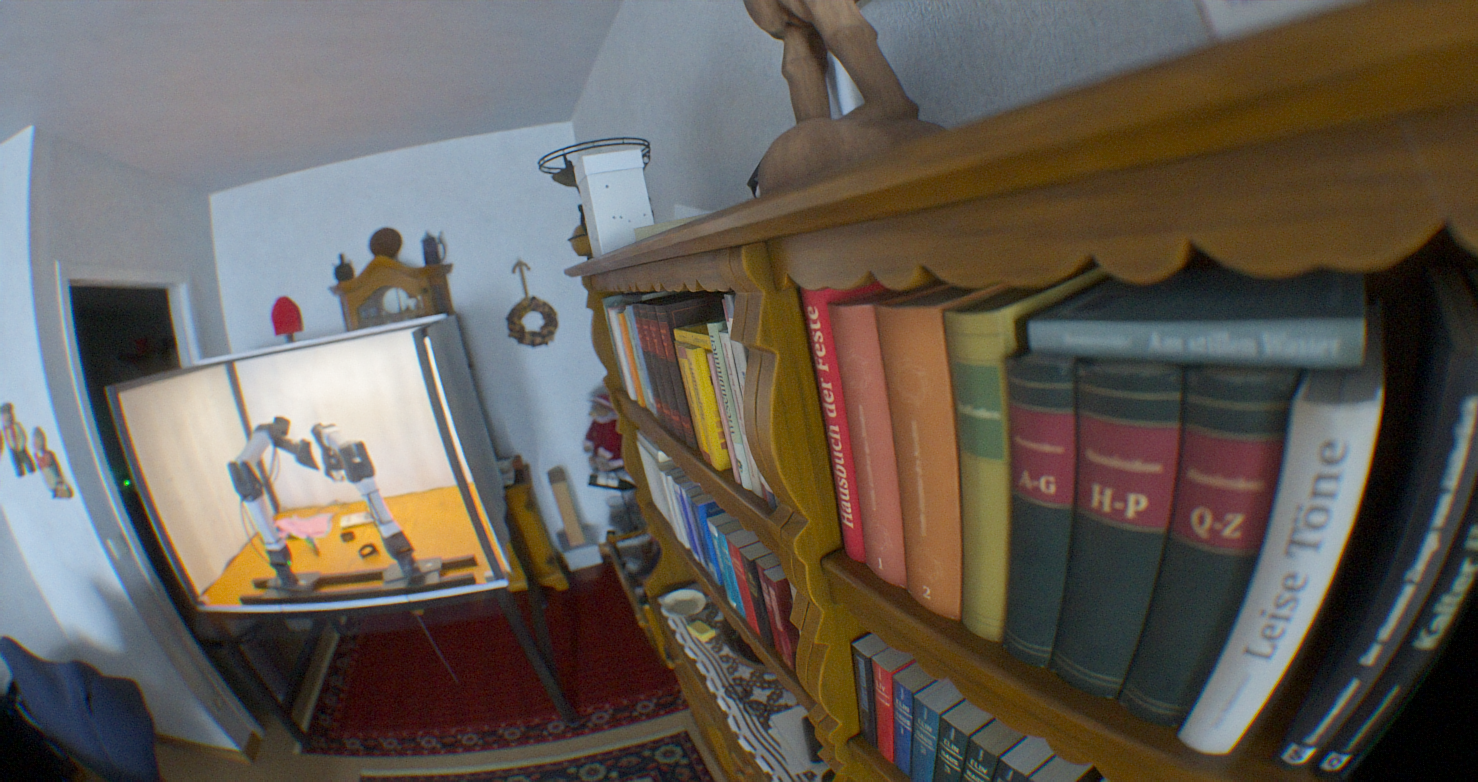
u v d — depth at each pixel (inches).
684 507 36.02
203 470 53.99
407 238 103.55
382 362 85.30
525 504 94.59
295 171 94.54
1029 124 5.01
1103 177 5.99
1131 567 6.01
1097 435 6.98
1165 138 3.80
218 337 82.33
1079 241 6.58
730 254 16.51
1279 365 4.16
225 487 58.73
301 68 55.31
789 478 15.74
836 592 15.52
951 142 6.14
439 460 87.15
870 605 13.09
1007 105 19.72
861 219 9.13
